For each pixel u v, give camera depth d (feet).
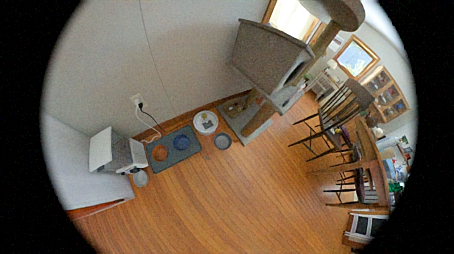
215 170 1.982
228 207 1.528
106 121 0.818
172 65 1.138
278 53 0.818
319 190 1.974
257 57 1.072
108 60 0.422
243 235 1.122
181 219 1.134
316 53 0.997
